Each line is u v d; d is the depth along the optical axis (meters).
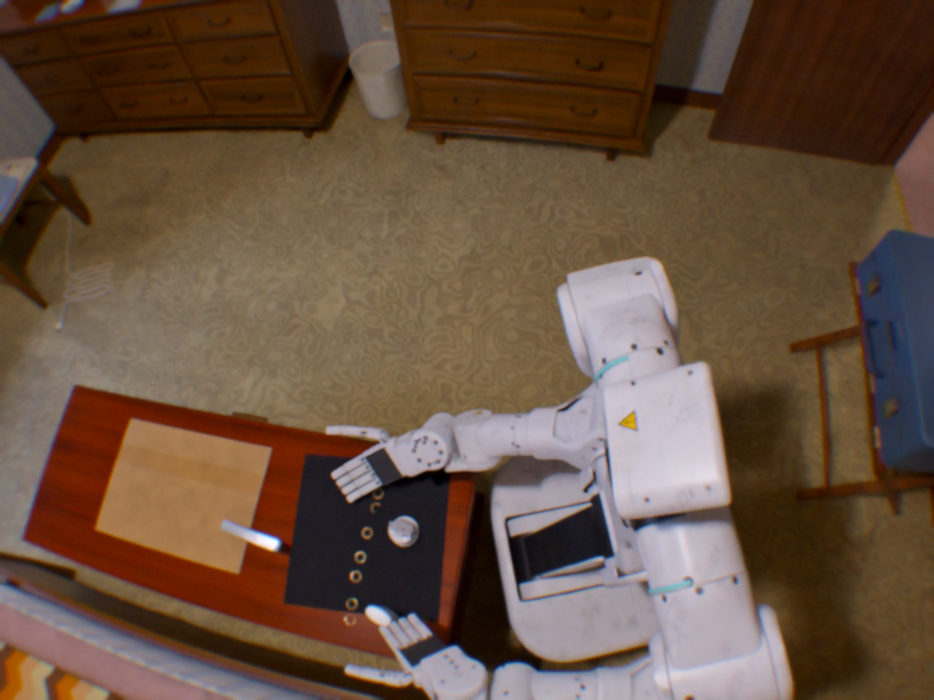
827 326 1.901
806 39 1.739
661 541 0.537
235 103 2.236
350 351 1.972
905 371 1.143
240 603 1.145
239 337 2.025
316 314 2.045
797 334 1.895
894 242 1.256
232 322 2.055
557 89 1.944
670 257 2.059
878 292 1.297
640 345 0.609
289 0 1.830
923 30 1.567
